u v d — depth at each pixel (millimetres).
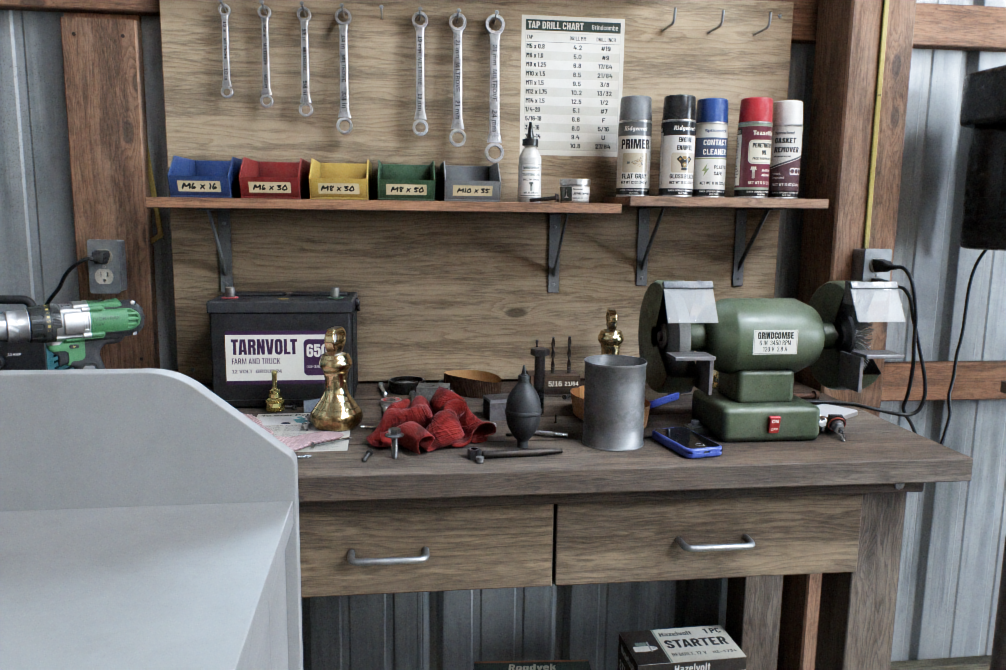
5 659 347
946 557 1986
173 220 1582
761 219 1624
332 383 1314
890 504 1299
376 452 1207
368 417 1409
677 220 1710
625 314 1728
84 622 379
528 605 1866
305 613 1818
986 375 1878
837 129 1615
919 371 1855
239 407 1462
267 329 1446
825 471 1190
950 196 1858
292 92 1572
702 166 1593
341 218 1622
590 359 1288
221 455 530
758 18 1664
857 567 1310
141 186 1580
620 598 1892
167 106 1548
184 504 531
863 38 1573
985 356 1913
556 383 1604
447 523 1189
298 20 1553
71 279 1627
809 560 1275
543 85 1630
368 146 1606
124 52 1538
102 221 1581
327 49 1568
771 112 1564
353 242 1632
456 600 1841
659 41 1646
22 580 421
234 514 515
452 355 1695
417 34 1563
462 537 1196
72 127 1548
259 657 438
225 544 469
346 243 1631
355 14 1564
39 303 1629
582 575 1230
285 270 1624
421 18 1581
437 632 1866
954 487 1958
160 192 1622
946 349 1903
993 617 2031
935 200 1835
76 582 419
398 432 1169
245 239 1605
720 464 1171
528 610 1868
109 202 1577
